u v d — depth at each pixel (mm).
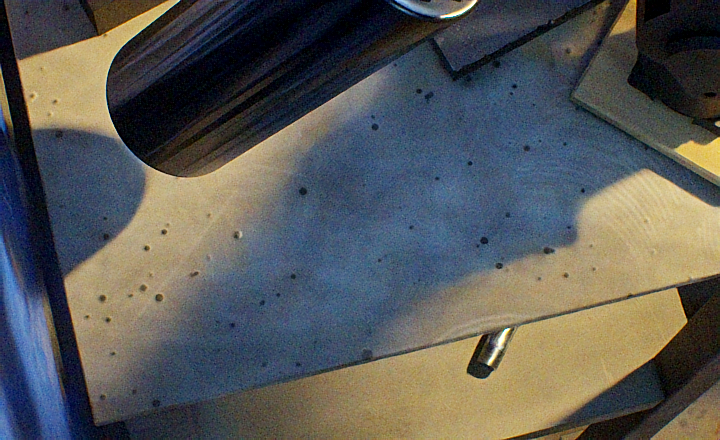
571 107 879
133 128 780
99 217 851
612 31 879
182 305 841
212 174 860
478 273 853
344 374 1319
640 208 866
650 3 763
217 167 800
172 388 830
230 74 724
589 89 870
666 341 1338
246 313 842
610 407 1322
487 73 882
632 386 1327
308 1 676
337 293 847
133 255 847
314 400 1312
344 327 842
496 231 859
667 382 1310
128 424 896
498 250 857
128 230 850
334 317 843
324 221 856
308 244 853
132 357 833
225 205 856
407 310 846
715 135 867
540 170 869
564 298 852
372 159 866
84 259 845
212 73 730
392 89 877
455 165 867
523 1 872
